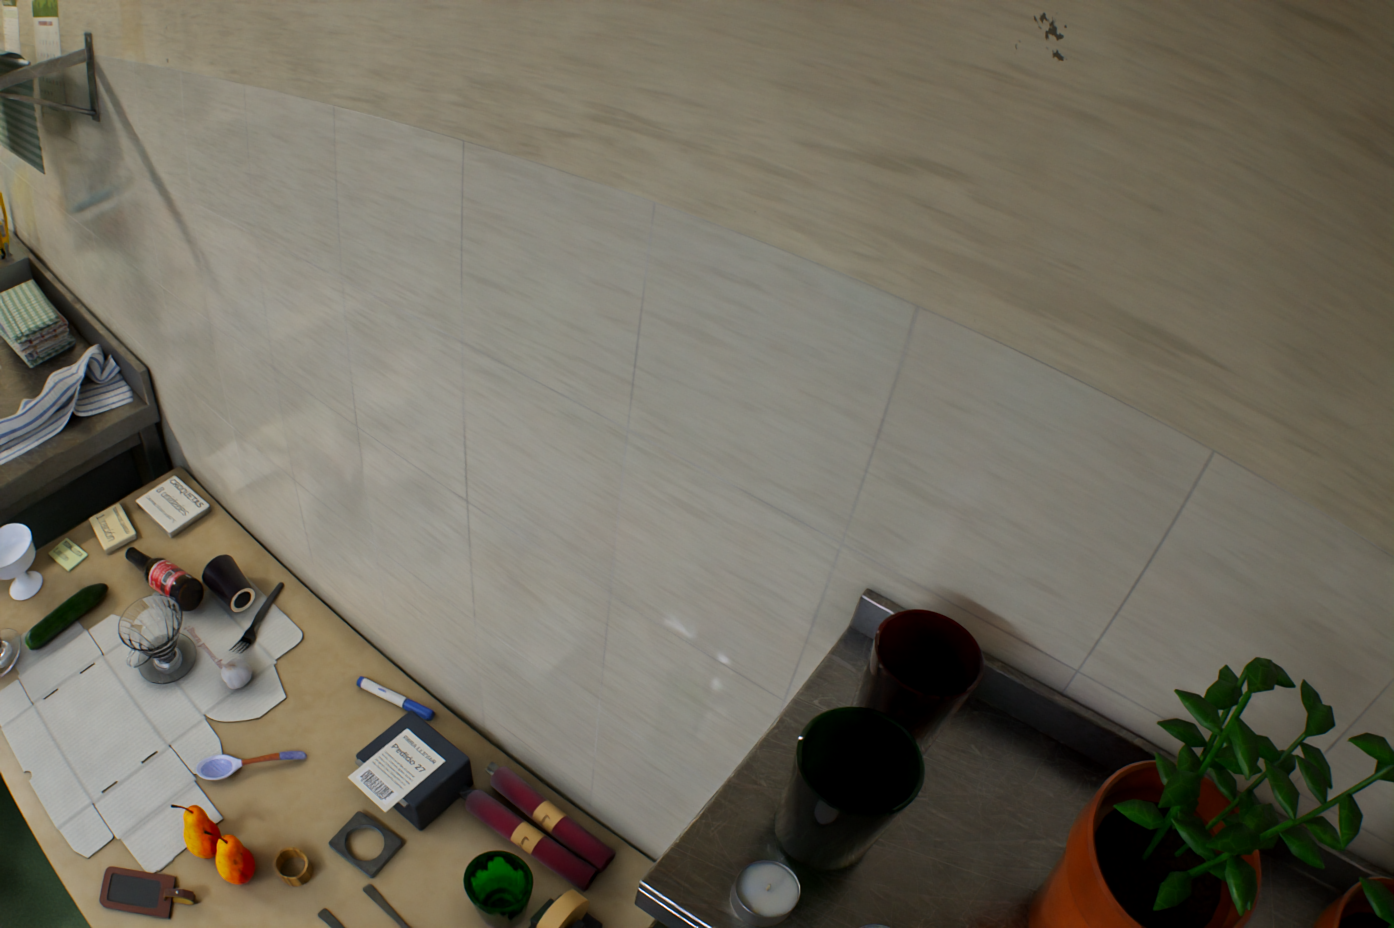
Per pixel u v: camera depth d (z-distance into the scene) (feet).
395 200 2.381
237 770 3.439
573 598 2.814
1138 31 1.087
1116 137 1.207
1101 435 1.489
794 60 1.484
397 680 4.030
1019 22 1.201
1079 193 1.298
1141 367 1.377
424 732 3.551
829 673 1.944
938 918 1.463
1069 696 1.810
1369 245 1.002
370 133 2.304
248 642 4.003
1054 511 1.628
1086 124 1.227
